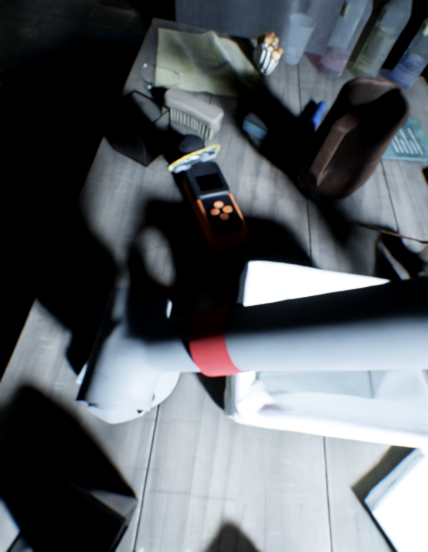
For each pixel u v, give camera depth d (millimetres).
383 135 420
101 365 246
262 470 344
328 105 713
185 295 431
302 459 355
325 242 515
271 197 546
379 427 247
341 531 328
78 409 345
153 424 349
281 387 364
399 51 2402
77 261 430
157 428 348
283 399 339
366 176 487
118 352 245
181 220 492
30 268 1199
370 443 375
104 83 1811
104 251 444
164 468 331
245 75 718
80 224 460
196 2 1386
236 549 308
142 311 266
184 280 441
